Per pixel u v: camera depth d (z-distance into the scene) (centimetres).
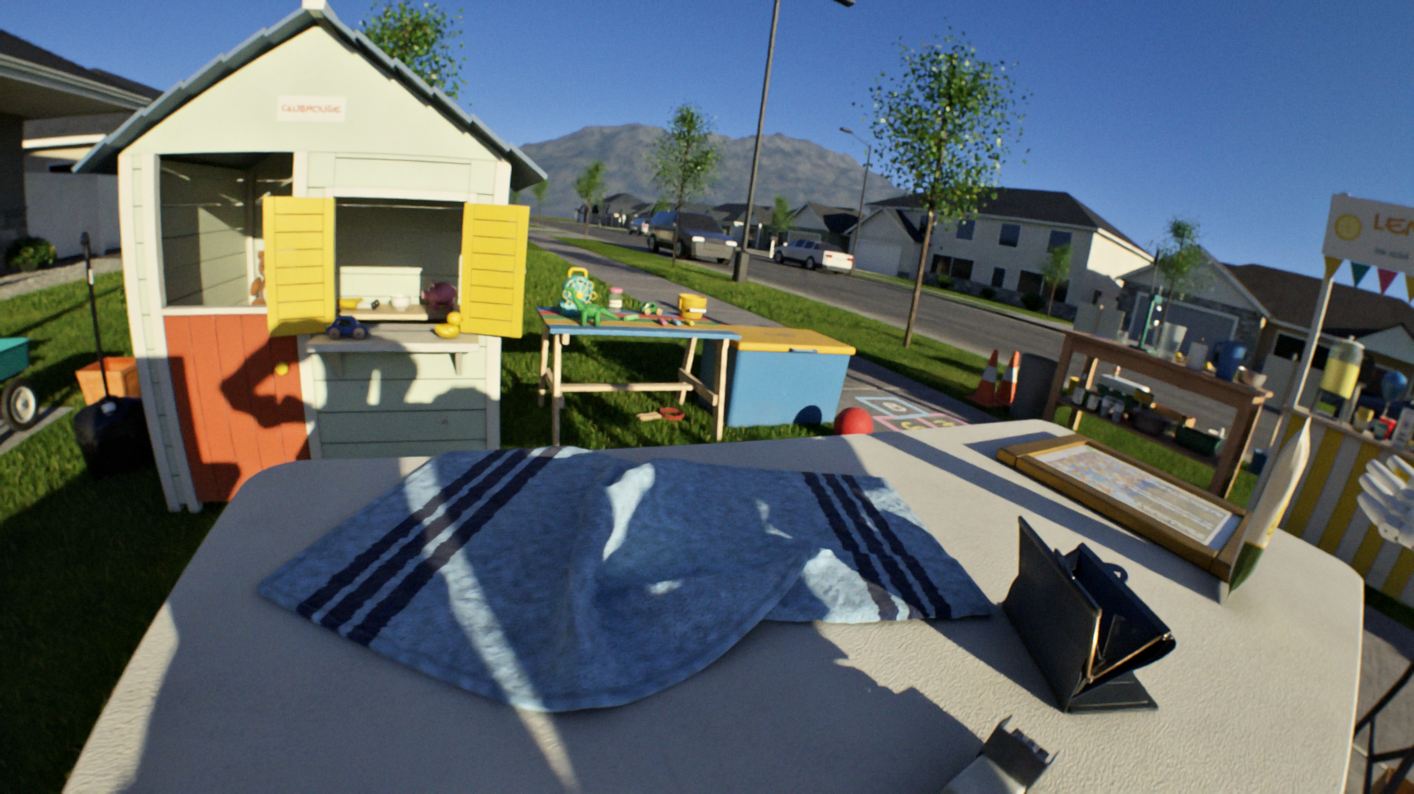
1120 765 20.6
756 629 31.0
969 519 48.2
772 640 30.2
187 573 24.4
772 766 21.6
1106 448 71.4
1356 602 33.2
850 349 289.1
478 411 161.9
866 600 33.6
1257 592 36.3
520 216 139.8
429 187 133.8
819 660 28.8
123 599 86.6
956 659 29.3
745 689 26.2
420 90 124.7
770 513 44.6
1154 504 53.1
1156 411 393.4
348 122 117.4
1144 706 24.2
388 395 147.7
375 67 115.3
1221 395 228.2
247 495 33.7
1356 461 158.9
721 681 26.6
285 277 117.8
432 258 223.7
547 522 38.5
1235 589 33.7
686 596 29.8
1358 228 151.2
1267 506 31.6
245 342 122.7
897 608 32.9
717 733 23.2
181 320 111.8
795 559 35.3
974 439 72.8
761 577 32.8
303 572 27.4
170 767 13.8
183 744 15.0
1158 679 26.6
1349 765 69.9
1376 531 146.5
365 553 30.7
